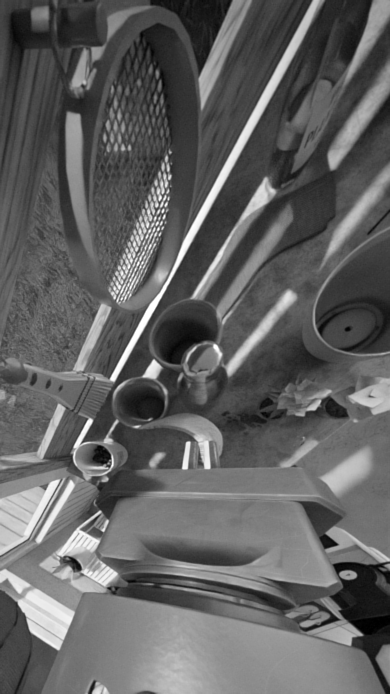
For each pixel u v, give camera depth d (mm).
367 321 302
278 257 317
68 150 144
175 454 478
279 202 295
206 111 228
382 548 1190
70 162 147
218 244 331
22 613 275
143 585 69
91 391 346
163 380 429
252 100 262
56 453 503
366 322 303
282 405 273
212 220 324
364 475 1090
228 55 207
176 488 98
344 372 341
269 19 214
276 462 421
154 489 101
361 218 280
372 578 405
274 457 419
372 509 1135
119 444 500
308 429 384
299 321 335
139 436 489
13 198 161
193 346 188
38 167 160
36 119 144
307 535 69
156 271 273
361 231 284
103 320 327
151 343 327
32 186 164
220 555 68
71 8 103
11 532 1257
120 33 117
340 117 258
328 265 304
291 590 67
